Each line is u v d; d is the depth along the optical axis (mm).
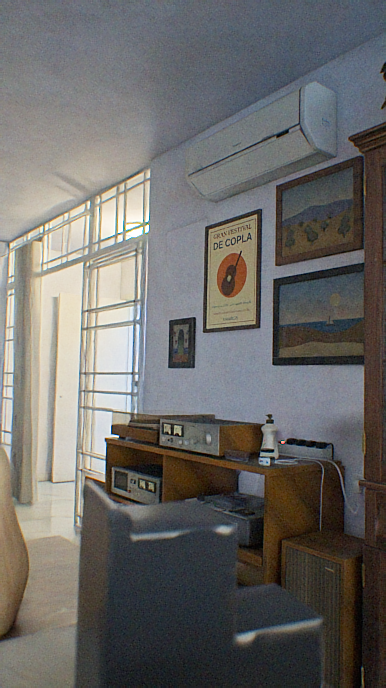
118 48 2286
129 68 2432
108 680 423
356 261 2179
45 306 5852
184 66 2407
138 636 433
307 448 2181
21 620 745
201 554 456
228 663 465
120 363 6182
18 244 5369
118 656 426
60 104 2767
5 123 2987
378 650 1590
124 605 429
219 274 2837
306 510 1991
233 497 2306
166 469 2370
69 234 4459
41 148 3304
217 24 2117
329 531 1978
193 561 453
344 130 2263
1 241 5580
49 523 4086
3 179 3836
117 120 2925
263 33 2164
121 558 428
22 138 3171
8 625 703
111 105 2766
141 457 2885
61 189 4015
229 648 466
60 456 5730
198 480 2477
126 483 2621
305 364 2325
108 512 429
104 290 6305
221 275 2824
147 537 437
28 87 2610
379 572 1603
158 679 439
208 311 2891
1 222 4905
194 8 2028
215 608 461
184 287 3084
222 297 2808
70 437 5802
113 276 6386
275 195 2558
